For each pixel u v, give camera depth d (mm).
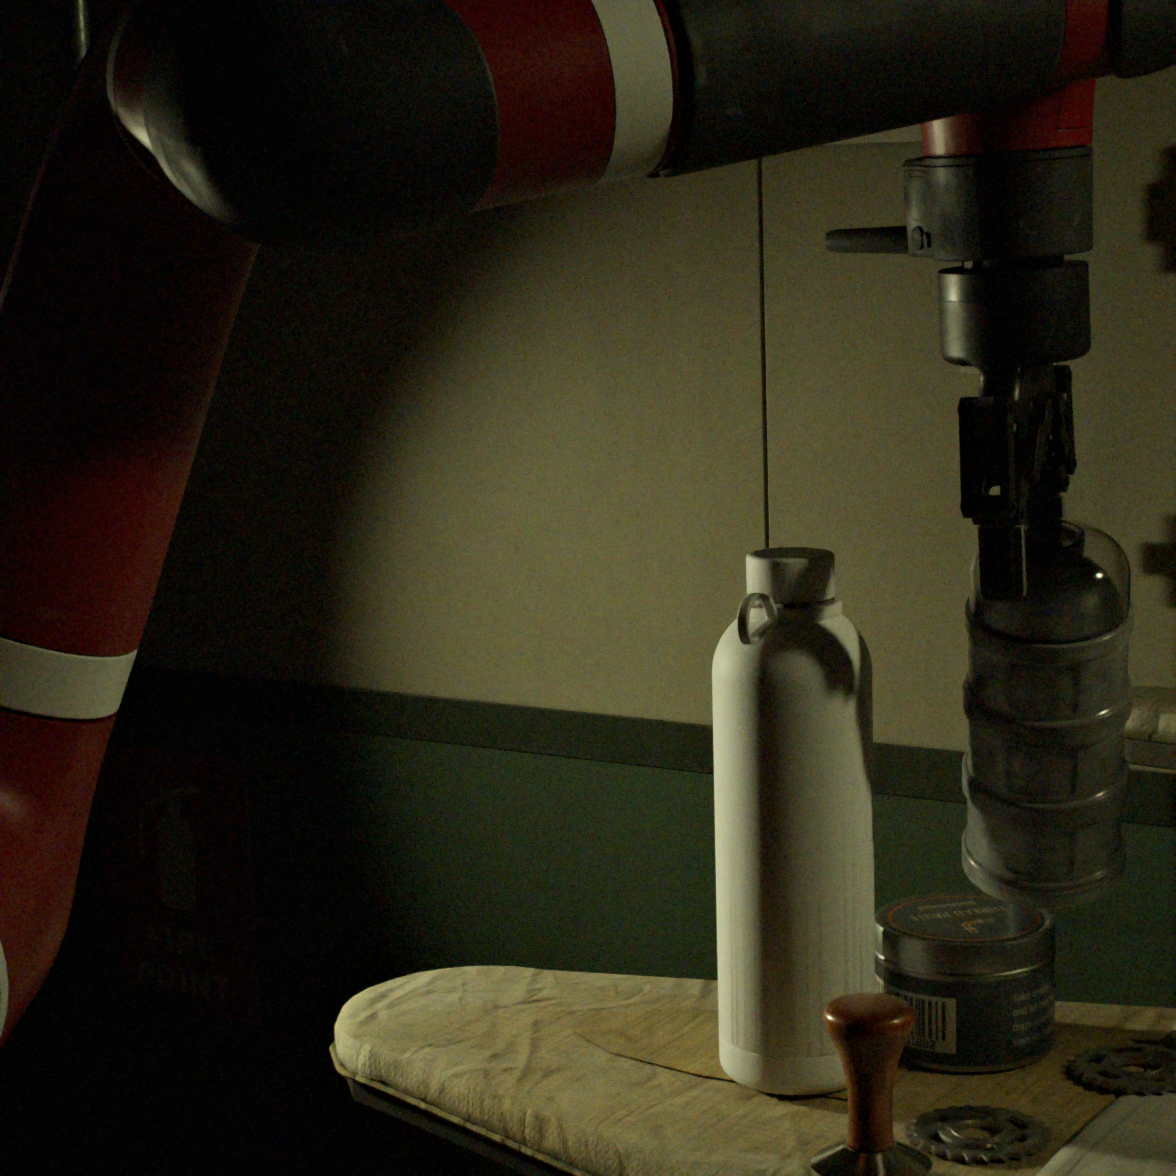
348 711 1895
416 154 902
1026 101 1165
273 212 907
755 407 1662
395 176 904
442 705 1844
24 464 1056
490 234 1759
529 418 1765
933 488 1599
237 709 1957
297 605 1910
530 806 1816
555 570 1772
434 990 1476
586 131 933
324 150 891
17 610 1062
